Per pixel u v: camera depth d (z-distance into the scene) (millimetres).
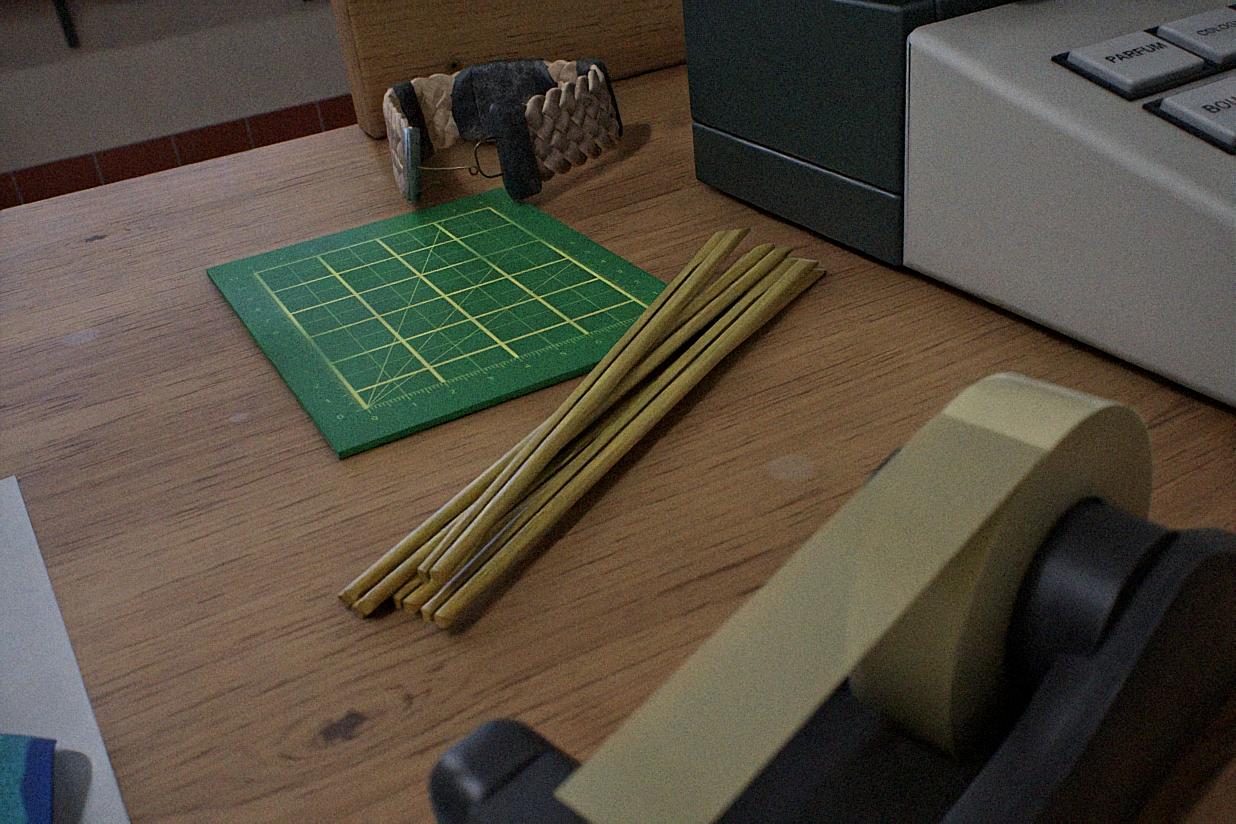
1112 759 178
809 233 448
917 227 384
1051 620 180
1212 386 303
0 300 478
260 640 270
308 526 309
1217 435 301
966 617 172
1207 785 207
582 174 538
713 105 468
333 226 513
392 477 326
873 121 386
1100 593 176
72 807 231
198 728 247
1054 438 177
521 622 266
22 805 222
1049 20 363
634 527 293
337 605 279
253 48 3916
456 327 401
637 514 298
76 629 281
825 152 414
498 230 478
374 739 239
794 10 403
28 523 325
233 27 3860
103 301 465
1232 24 351
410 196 500
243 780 233
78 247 525
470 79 579
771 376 353
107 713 254
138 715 253
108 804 231
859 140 395
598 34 659
